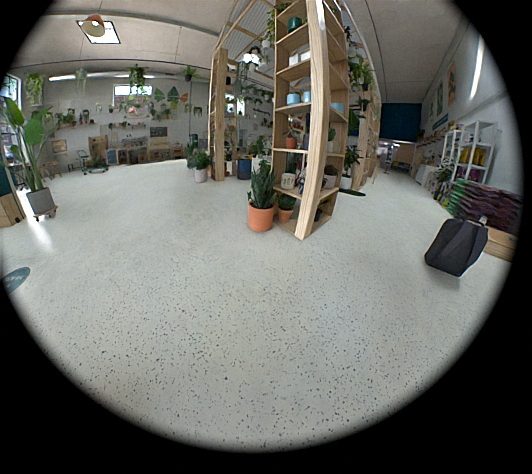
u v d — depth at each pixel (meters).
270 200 1.042
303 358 0.236
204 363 0.215
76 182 1.907
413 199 1.686
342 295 0.470
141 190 1.807
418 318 0.205
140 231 0.879
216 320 0.387
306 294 0.516
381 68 3.336
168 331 0.295
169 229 0.983
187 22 2.337
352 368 0.158
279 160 1.169
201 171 2.279
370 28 1.806
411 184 3.053
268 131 10.787
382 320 0.282
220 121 2.236
